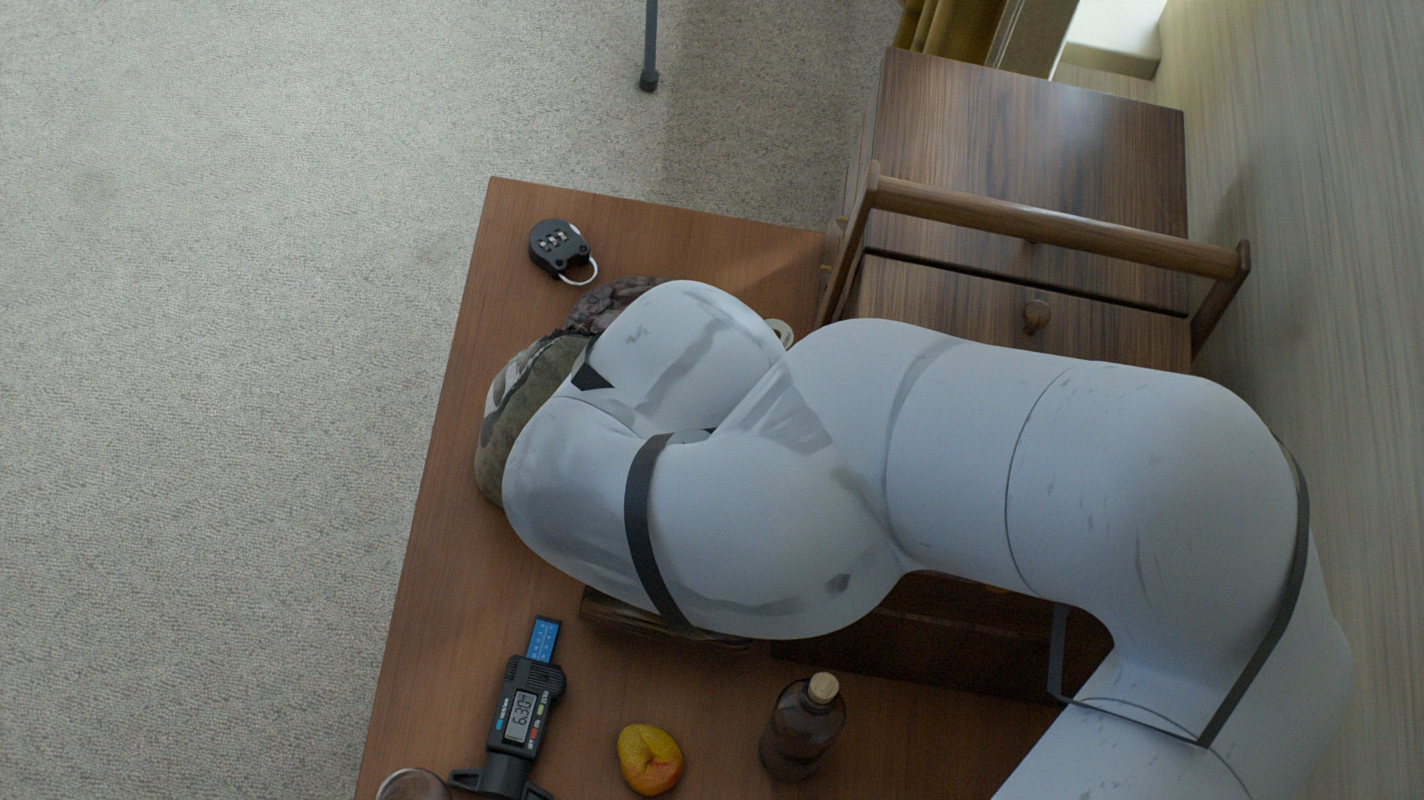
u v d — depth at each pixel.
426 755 1.016
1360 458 0.871
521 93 2.289
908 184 0.960
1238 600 0.540
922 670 1.065
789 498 0.600
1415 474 0.805
